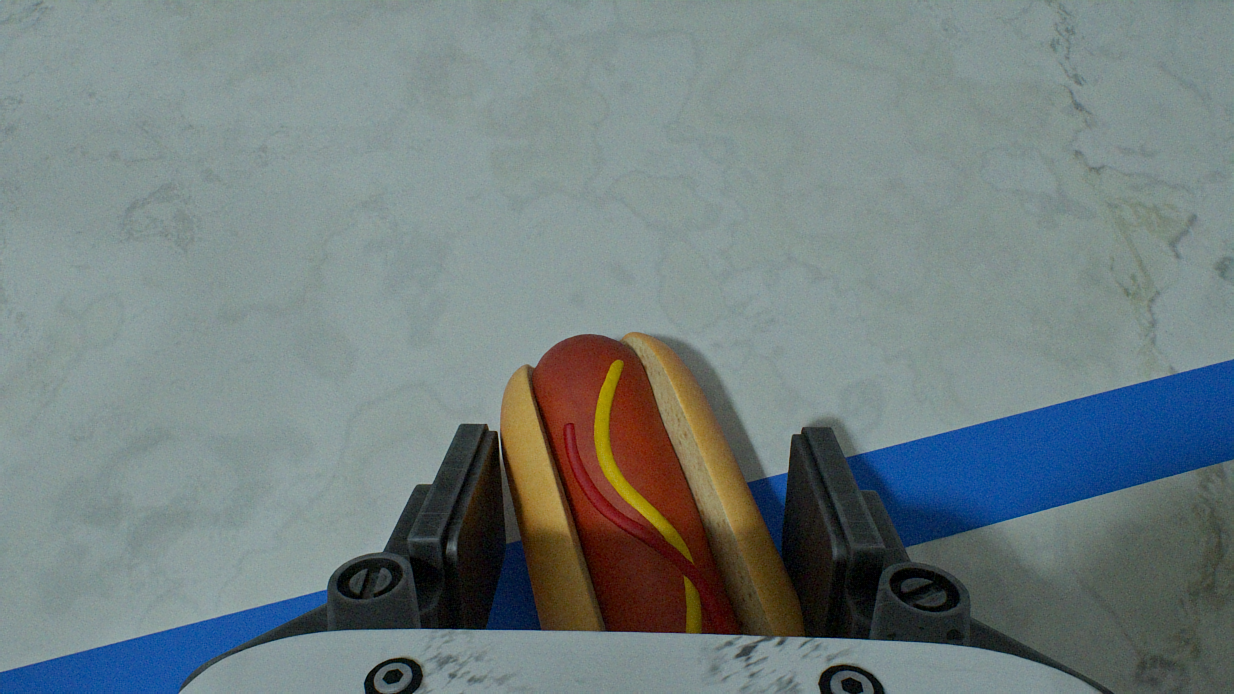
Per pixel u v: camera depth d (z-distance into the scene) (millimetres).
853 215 199
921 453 178
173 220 194
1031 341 189
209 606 164
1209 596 170
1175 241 199
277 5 217
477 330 186
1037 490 176
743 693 76
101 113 204
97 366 181
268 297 188
